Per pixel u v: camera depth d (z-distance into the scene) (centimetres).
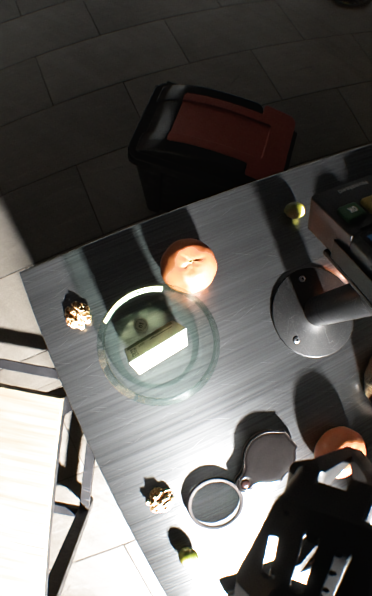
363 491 14.3
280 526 14.7
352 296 35.8
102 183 143.3
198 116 97.4
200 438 45.6
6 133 142.1
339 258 30.6
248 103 98.2
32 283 46.0
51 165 142.2
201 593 42.8
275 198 50.8
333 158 52.8
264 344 48.0
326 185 52.0
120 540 126.3
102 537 125.8
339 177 52.4
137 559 125.8
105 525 126.5
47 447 55.7
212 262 43.9
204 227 49.2
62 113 145.6
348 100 161.3
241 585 17.0
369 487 14.4
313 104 158.6
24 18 150.8
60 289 46.3
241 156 95.6
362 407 48.2
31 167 141.2
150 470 44.5
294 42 163.2
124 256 47.6
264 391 47.2
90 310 46.3
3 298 133.6
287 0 167.6
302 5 168.2
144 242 48.1
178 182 113.9
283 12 165.8
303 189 51.5
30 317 133.9
